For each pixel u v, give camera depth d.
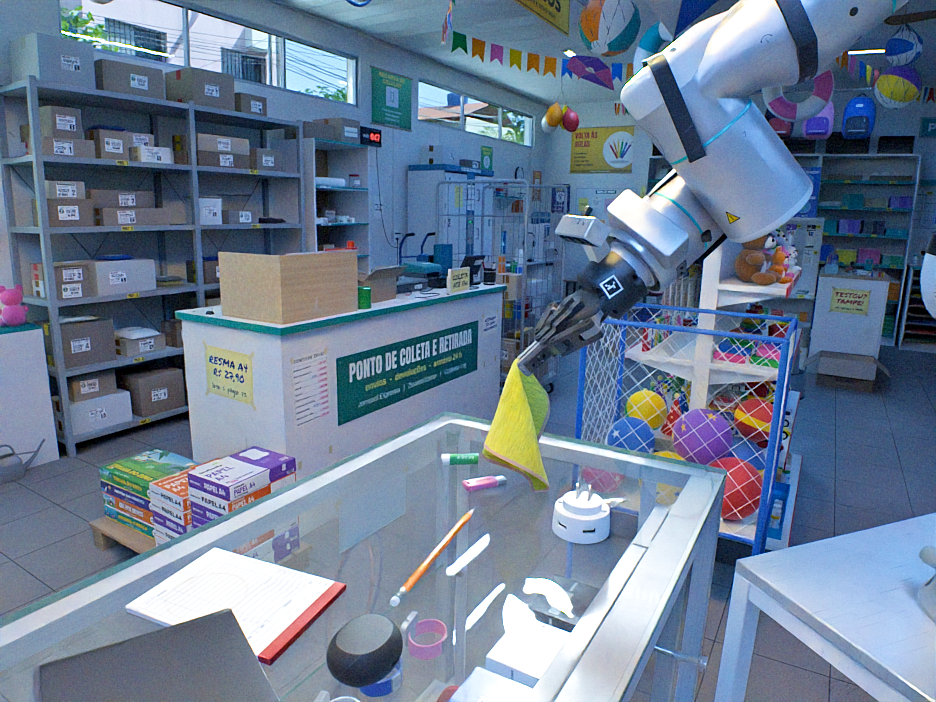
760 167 0.596
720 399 2.252
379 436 2.922
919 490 3.053
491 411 3.898
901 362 5.966
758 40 0.550
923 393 4.859
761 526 1.815
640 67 4.359
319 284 2.480
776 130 6.299
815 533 2.626
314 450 2.548
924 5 4.095
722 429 2.004
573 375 5.239
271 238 4.812
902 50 4.057
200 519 2.049
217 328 2.498
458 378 3.491
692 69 0.575
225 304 2.492
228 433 2.582
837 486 3.103
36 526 2.535
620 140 8.328
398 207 6.143
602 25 3.035
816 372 5.451
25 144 3.151
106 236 3.685
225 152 3.915
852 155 6.645
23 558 2.293
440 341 3.271
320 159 5.137
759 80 0.575
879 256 6.710
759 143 0.593
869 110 5.881
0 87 3.009
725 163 0.600
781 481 2.768
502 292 3.821
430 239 6.112
